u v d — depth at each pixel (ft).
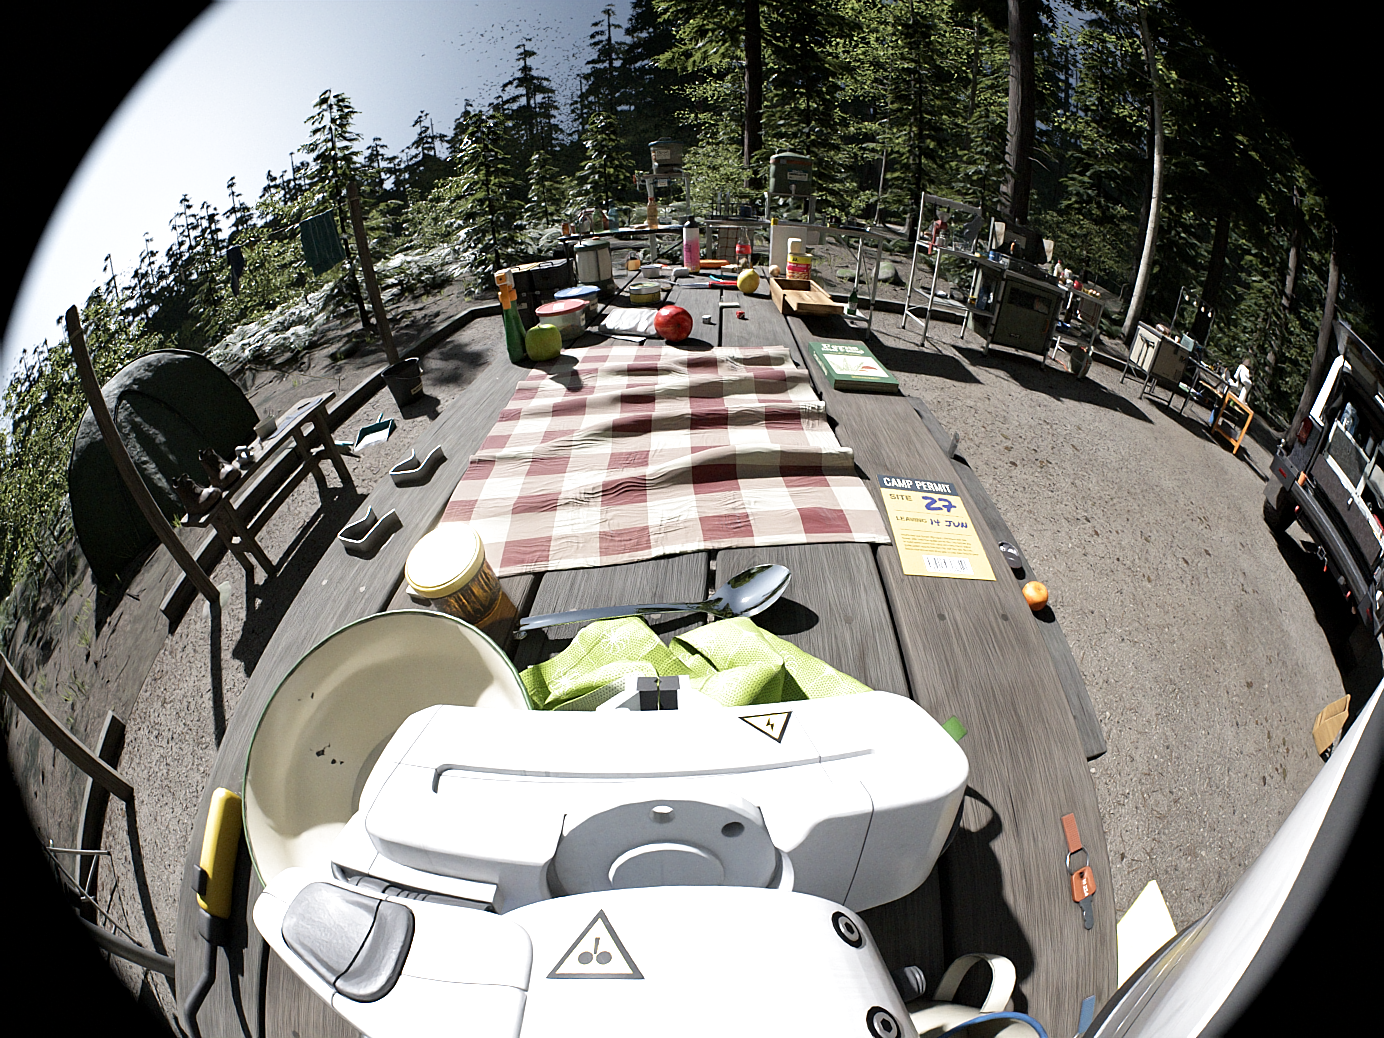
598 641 0.997
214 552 4.694
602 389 2.094
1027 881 0.555
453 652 0.868
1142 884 1.586
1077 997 0.298
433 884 0.258
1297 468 3.025
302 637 1.023
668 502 1.434
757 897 0.177
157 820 1.521
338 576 1.214
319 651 0.753
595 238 3.257
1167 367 8.421
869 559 1.237
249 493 5.544
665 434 1.745
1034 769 0.736
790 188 8.219
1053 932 0.448
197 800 2.012
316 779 0.660
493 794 0.349
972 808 0.705
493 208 16.289
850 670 0.980
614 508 1.419
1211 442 8.129
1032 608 2.205
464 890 0.261
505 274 2.037
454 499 1.484
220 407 6.989
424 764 0.364
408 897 0.233
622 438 1.725
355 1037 0.277
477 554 0.988
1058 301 8.218
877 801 0.299
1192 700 2.683
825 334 2.747
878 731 0.443
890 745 0.415
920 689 0.931
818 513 1.364
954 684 0.927
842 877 0.307
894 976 0.185
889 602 1.163
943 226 7.917
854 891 0.314
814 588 1.165
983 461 6.022
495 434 1.817
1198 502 5.438
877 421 1.840
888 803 0.298
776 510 1.393
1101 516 5.067
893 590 1.154
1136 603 3.825
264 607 4.061
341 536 1.307
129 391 4.199
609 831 0.305
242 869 0.471
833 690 0.897
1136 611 3.737
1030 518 5.035
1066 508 5.199
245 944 0.318
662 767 0.401
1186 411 9.959
